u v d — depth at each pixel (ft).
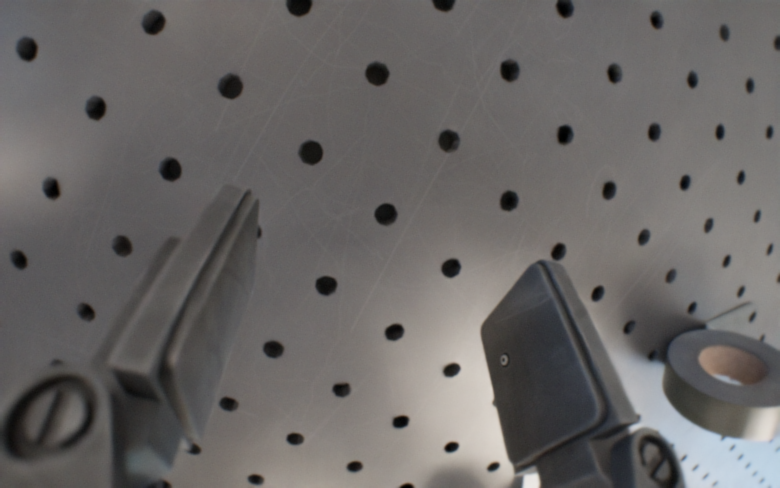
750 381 0.680
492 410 0.747
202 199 0.523
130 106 0.465
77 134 0.455
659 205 0.696
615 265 0.710
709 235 0.754
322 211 0.565
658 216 0.703
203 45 0.466
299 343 0.616
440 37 0.529
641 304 0.758
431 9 0.515
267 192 0.540
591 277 0.705
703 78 0.642
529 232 0.647
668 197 0.696
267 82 0.499
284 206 0.551
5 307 0.488
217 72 0.481
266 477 0.684
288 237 0.565
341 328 0.624
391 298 0.627
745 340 0.728
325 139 0.537
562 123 0.605
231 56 0.479
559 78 0.583
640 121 0.636
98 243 0.503
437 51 0.534
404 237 0.603
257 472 0.676
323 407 0.661
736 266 0.809
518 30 0.548
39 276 0.491
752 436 0.560
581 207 0.657
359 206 0.574
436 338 0.667
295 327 0.607
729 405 0.575
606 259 0.701
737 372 0.718
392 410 0.694
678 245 0.737
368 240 0.592
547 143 0.609
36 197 0.461
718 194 0.728
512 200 0.650
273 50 0.489
